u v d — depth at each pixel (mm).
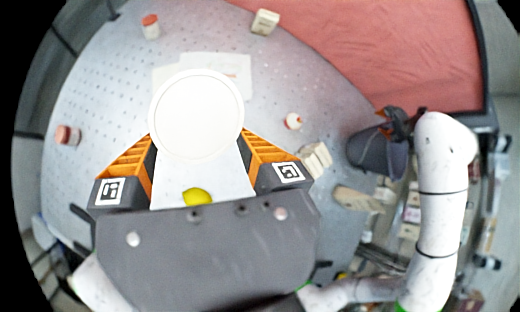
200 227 54
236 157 518
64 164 160
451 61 287
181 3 327
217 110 116
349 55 620
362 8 334
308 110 656
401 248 1078
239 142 142
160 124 92
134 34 262
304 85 643
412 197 964
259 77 541
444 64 331
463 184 122
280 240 61
